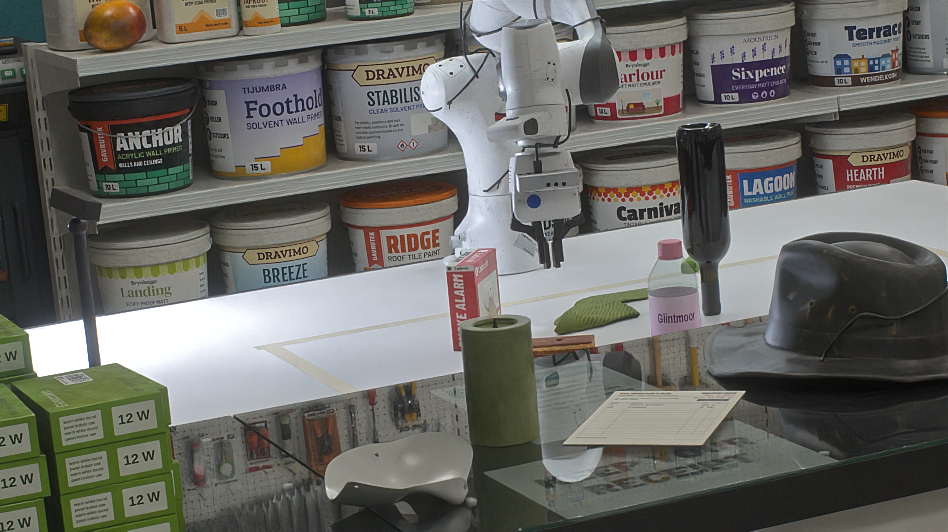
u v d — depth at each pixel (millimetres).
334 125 5823
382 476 2325
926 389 2557
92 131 5488
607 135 5902
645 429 2456
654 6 6388
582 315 3680
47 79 5682
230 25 5550
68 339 3948
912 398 2526
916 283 2584
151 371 3659
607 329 3663
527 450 2460
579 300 3865
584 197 6391
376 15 5664
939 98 6786
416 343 3685
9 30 6518
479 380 2437
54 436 1998
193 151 5945
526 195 3448
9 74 5811
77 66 5355
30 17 6536
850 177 6298
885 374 2534
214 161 5692
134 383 2069
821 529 2324
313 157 5673
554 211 3454
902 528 2361
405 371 3509
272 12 5537
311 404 2717
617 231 4466
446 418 2617
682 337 2894
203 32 5532
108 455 2022
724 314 3693
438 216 5796
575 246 4356
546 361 2826
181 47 5441
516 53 3437
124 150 5489
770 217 4467
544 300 3914
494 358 2426
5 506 1994
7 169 5886
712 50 6107
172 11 5500
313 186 5617
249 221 5664
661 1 5903
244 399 3428
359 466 2327
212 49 5473
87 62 5363
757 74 6098
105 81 5831
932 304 2594
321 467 2466
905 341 2582
